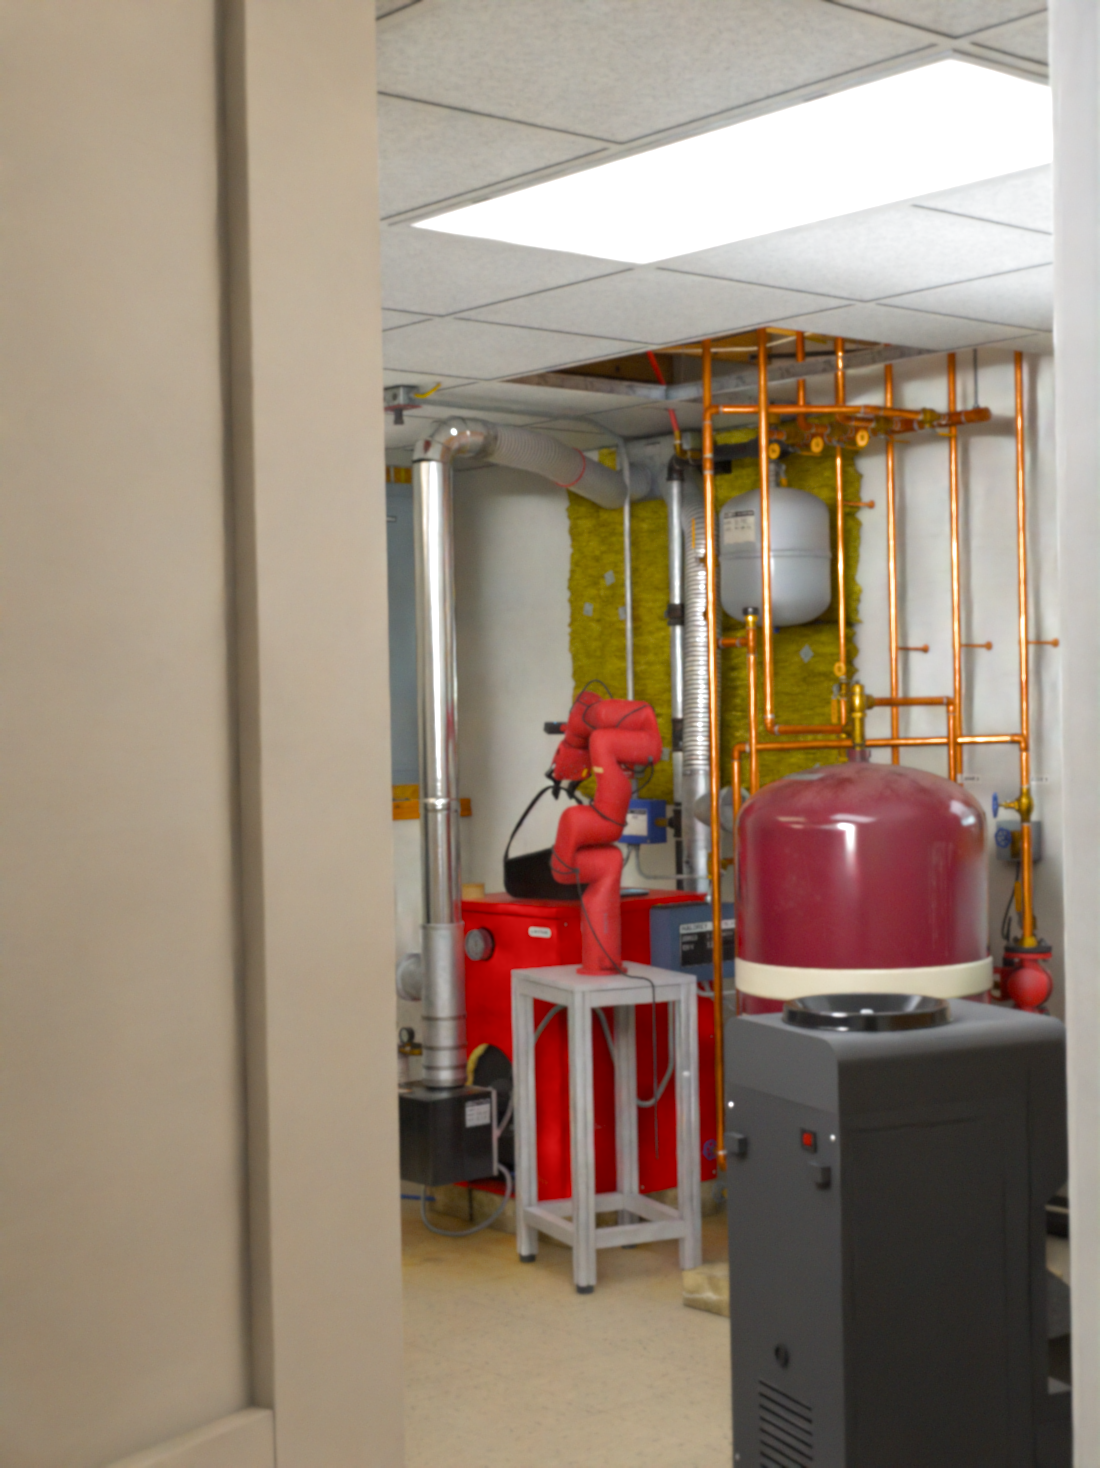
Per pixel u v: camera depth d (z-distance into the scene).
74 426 0.998
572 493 6.803
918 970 4.591
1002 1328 2.464
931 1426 2.425
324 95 1.127
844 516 5.946
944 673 5.749
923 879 4.597
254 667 1.082
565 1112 5.462
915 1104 2.416
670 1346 4.605
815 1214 2.425
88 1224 1.000
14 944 0.965
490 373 5.226
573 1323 4.794
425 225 3.622
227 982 1.080
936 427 5.361
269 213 1.091
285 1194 1.093
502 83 2.831
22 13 0.975
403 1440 1.170
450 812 5.499
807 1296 2.445
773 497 5.668
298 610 1.106
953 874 4.635
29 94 0.978
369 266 1.157
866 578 5.947
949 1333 2.435
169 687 1.048
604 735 5.114
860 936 4.585
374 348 1.160
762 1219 2.535
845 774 4.718
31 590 0.976
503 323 4.563
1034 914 5.544
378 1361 1.153
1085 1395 1.834
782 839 4.658
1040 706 5.516
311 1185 1.109
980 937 4.710
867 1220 2.390
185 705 1.057
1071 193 1.818
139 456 1.033
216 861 1.074
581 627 6.796
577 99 2.912
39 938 0.977
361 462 1.149
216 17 1.081
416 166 3.249
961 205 3.572
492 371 5.196
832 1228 2.392
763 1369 2.541
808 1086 2.432
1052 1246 5.390
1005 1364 2.466
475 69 2.767
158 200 1.045
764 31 2.636
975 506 5.659
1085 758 1.820
